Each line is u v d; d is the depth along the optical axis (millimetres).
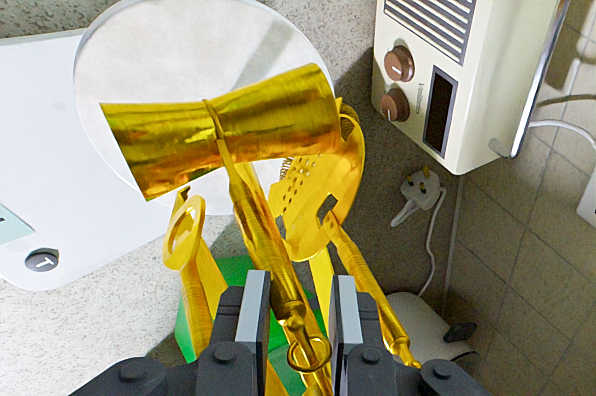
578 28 462
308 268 587
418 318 771
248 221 153
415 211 700
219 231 432
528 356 920
